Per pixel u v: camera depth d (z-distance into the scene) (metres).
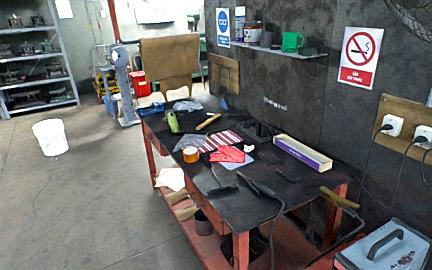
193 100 2.408
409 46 1.037
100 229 2.178
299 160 1.467
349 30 1.231
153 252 1.957
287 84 1.676
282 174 1.339
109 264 1.883
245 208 1.154
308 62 1.487
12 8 4.475
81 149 3.393
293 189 1.252
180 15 5.832
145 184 2.686
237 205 1.172
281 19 1.581
